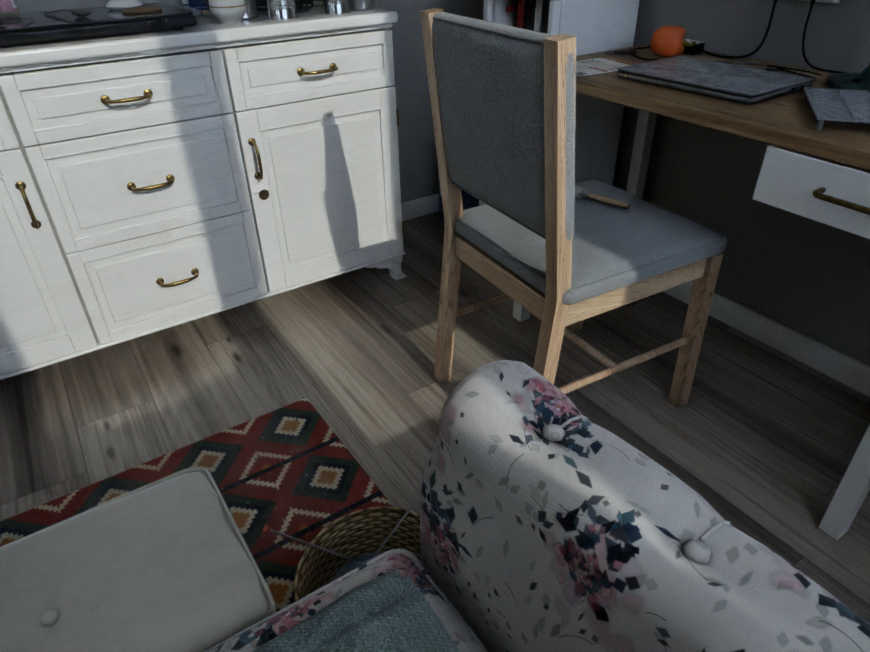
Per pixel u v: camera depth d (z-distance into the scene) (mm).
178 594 736
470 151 1268
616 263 1252
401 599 685
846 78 1311
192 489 882
